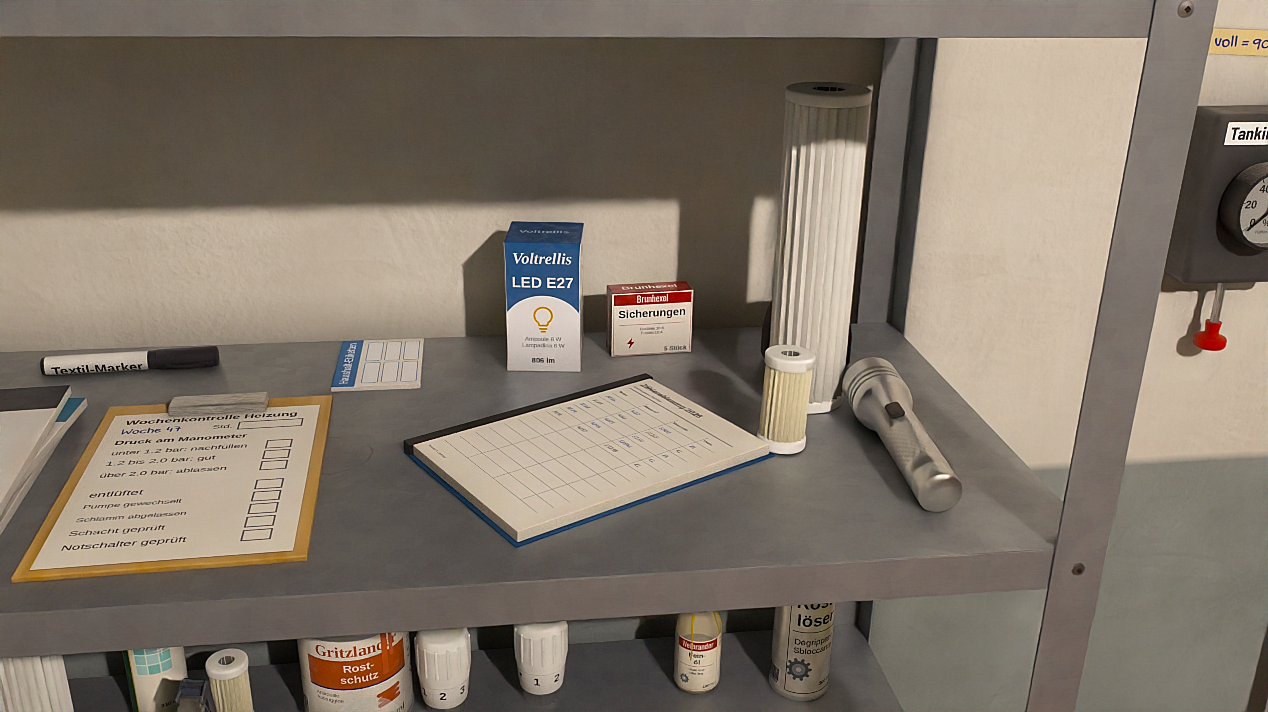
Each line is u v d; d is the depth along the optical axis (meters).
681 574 0.692
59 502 0.744
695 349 1.017
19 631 0.645
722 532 0.733
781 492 0.782
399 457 0.819
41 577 0.667
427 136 0.979
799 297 0.864
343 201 0.990
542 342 0.955
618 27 0.565
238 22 0.540
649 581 0.690
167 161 0.957
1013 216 1.080
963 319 1.114
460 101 0.971
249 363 0.969
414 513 0.747
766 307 1.081
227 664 1.039
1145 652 1.311
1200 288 1.138
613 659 1.156
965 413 0.905
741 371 0.974
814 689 1.100
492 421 0.852
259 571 0.682
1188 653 1.320
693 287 1.064
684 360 0.993
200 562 0.683
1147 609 1.287
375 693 1.029
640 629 1.203
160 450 0.812
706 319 1.078
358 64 0.949
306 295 1.017
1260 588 1.298
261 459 0.803
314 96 0.954
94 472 0.781
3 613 0.639
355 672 1.013
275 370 0.957
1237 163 1.037
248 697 1.043
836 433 0.867
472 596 0.677
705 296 1.069
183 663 1.056
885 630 1.248
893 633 1.251
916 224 1.019
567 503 0.744
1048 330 1.132
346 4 0.543
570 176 1.009
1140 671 1.321
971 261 1.092
